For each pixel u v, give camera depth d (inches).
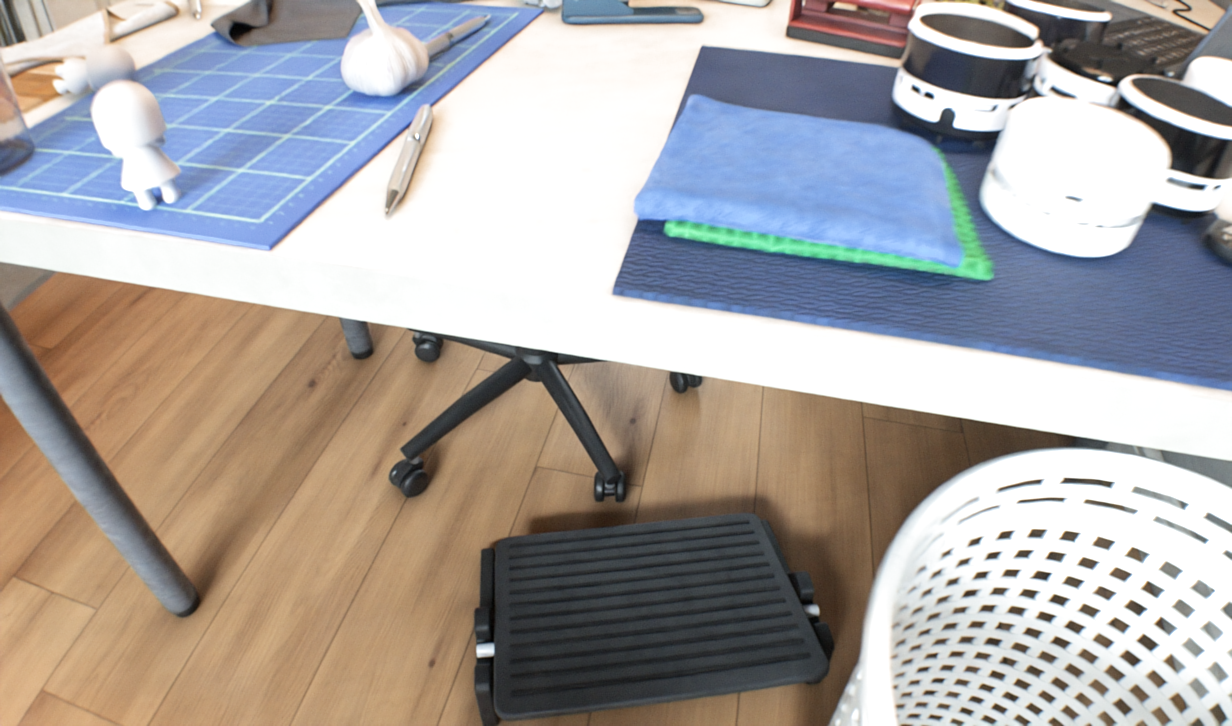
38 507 42.27
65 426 27.33
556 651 32.36
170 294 60.16
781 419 49.79
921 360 11.55
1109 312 12.12
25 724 31.67
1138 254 13.71
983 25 16.78
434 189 15.42
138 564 33.19
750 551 38.06
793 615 33.98
